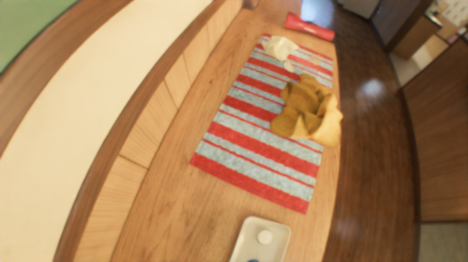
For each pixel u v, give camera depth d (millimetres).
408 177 979
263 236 246
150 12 185
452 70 700
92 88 147
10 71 56
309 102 354
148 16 185
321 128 321
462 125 599
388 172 1016
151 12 186
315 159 319
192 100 388
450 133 693
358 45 1741
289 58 449
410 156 1061
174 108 360
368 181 999
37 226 100
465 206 458
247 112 368
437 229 734
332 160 321
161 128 330
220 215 280
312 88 367
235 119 361
